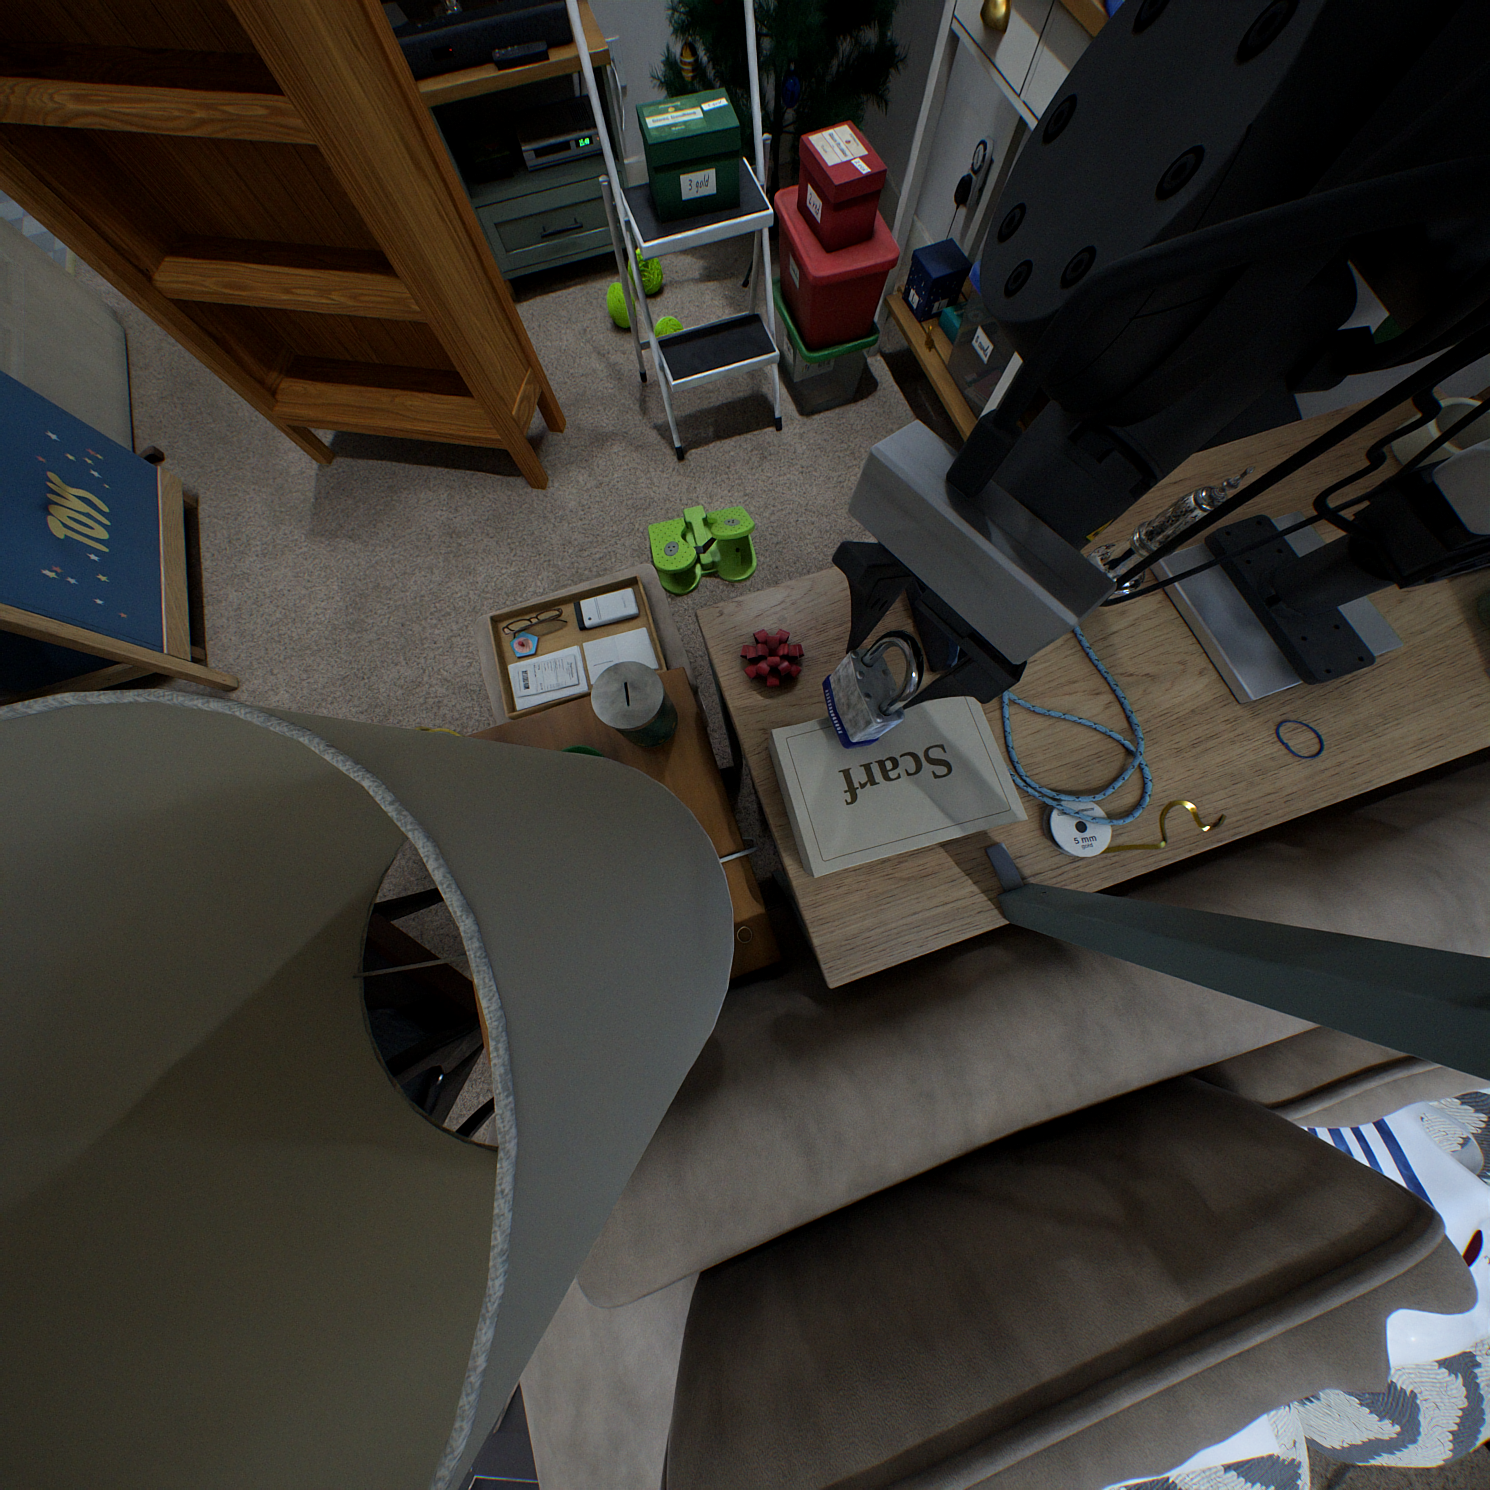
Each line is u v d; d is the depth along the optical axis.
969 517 0.116
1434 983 0.136
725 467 1.380
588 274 1.589
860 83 1.220
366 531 1.355
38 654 1.049
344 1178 0.181
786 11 1.041
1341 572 0.344
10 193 0.823
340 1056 0.219
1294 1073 0.351
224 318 1.129
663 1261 0.275
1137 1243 0.244
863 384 1.444
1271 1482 0.486
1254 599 0.398
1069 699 0.401
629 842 0.151
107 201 0.924
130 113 0.726
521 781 0.124
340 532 1.356
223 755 0.128
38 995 0.126
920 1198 0.298
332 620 1.286
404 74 0.767
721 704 0.595
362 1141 0.199
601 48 1.133
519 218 1.377
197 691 1.243
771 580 1.283
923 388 1.434
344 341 1.230
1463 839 0.330
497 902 0.080
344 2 0.674
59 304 1.387
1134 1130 0.295
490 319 1.061
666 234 0.954
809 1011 0.370
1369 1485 0.816
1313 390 0.121
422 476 1.398
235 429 1.460
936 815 0.320
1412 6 0.065
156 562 1.218
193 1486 0.098
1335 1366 0.202
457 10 1.106
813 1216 0.290
